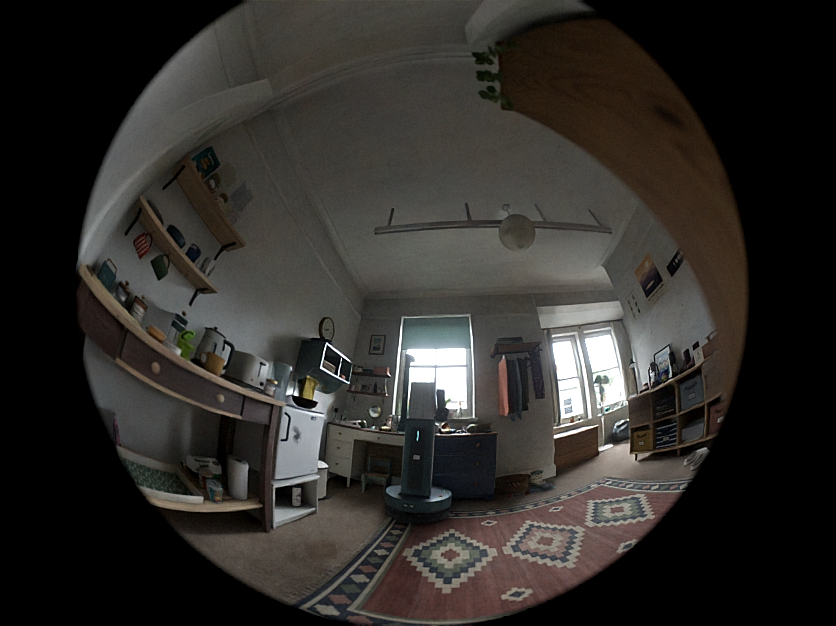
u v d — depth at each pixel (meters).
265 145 1.181
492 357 2.609
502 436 2.007
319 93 1.097
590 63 0.095
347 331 2.808
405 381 1.722
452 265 2.803
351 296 2.992
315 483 0.976
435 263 2.796
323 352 1.727
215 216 0.773
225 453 0.665
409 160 1.682
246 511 0.463
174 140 0.223
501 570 0.252
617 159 0.167
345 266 2.826
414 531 0.778
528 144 1.387
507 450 1.888
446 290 3.254
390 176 1.827
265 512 0.453
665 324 1.087
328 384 2.147
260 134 1.085
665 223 0.111
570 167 1.447
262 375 0.915
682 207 0.074
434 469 1.591
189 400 0.380
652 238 1.248
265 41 0.479
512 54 0.302
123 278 0.269
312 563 0.266
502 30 0.215
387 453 2.068
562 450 1.846
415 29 0.394
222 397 0.520
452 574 0.294
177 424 0.451
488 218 2.137
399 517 0.916
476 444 1.678
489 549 0.471
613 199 1.548
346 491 1.424
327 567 0.270
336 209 2.155
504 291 3.132
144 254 0.348
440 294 3.292
